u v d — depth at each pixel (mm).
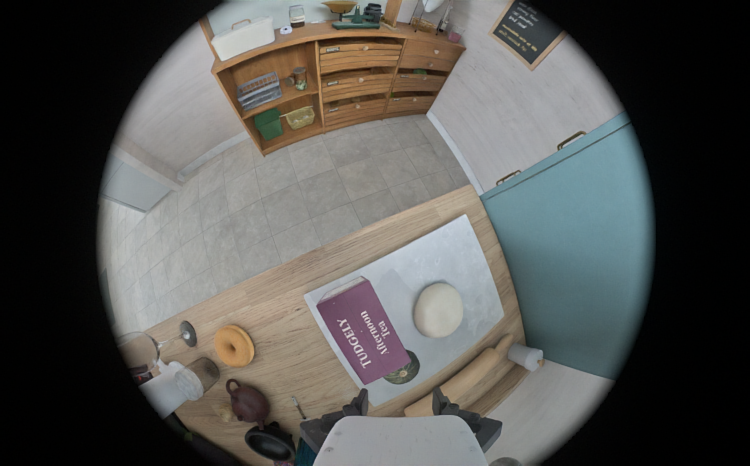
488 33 522
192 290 926
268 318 281
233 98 641
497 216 385
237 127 1059
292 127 1191
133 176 491
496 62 660
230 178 1147
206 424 161
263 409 202
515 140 919
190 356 212
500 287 382
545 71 423
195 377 154
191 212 1024
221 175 1133
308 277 310
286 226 1180
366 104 1204
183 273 926
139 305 681
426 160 1491
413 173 1438
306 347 284
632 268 81
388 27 593
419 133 1545
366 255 337
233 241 1081
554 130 607
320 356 286
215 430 164
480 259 362
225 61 377
